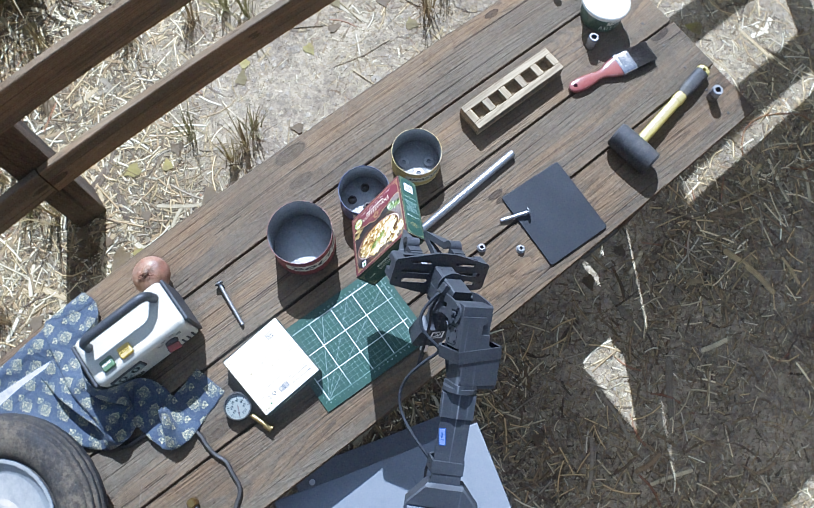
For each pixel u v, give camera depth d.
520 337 2.219
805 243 2.307
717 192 2.354
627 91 1.498
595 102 1.489
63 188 2.054
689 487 2.092
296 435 1.303
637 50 1.510
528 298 1.375
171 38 2.503
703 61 1.521
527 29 1.537
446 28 2.515
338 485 1.359
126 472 1.280
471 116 1.440
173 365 1.336
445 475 0.942
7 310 2.230
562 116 1.479
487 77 1.506
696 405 2.161
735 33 2.530
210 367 1.337
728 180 2.366
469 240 1.405
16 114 1.627
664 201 2.343
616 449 2.125
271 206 1.423
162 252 1.396
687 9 2.554
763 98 2.456
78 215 2.232
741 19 2.548
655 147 1.463
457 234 1.408
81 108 2.428
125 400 1.294
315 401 1.320
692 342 2.215
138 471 1.281
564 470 2.109
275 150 2.384
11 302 2.237
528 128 1.473
